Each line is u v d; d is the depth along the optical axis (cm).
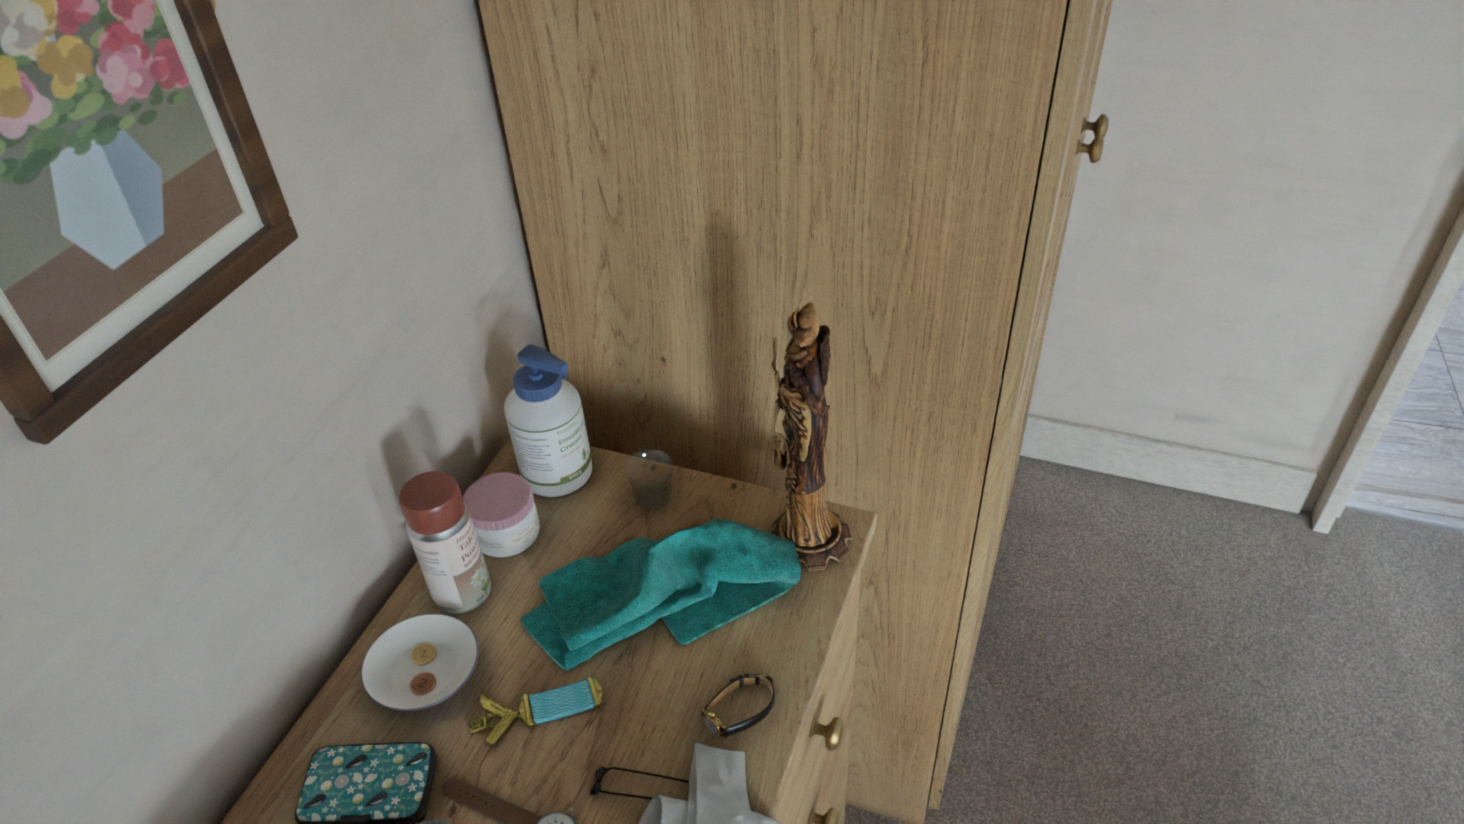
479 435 121.6
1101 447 230.1
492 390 122.4
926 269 102.8
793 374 92.9
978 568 128.7
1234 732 185.9
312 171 86.8
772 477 130.7
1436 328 187.9
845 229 103.0
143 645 80.0
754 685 97.3
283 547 93.0
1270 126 175.4
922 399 113.8
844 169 98.7
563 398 110.3
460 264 110.6
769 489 116.1
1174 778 179.9
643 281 116.7
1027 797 178.4
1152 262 198.9
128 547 76.7
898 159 96.0
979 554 127.0
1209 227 190.5
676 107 100.6
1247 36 167.7
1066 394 225.9
